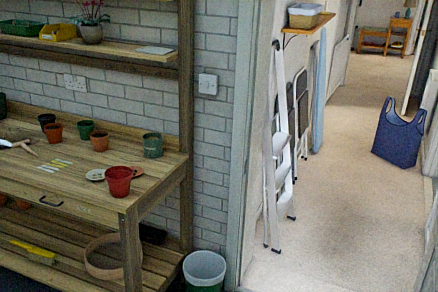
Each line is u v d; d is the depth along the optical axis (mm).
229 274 2270
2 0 2177
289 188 2853
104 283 2023
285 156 2759
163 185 1826
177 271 2191
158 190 1791
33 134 2131
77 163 1860
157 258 2203
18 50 2228
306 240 2753
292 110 3034
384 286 2391
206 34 1772
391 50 7905
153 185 1708
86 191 1651
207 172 2070
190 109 1914
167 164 1872
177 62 1887
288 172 2681
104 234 2366
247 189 2068
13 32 2043
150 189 1691
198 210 2197
